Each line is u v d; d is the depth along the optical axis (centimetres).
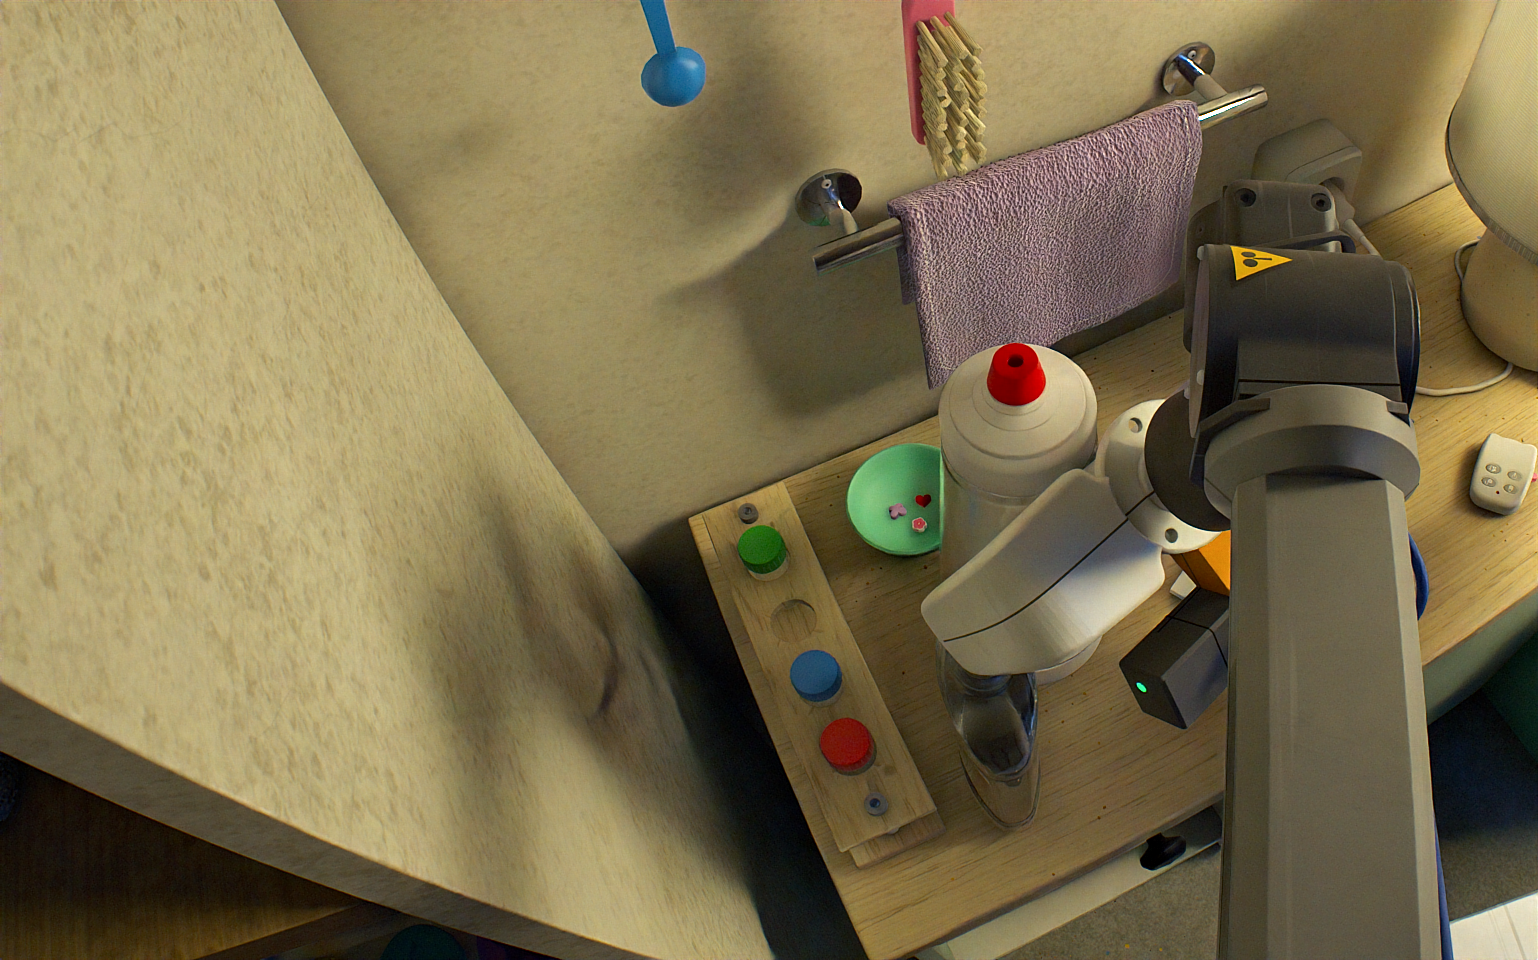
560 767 35.4
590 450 63.7
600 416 62.1
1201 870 119.7
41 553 12.8
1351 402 24.6
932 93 49.6
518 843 27.6
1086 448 46.5
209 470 19.6
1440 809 122.5
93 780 13.0
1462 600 64.0
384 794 21.1
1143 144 60.1
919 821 55.0
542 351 56.4
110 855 20.8
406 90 42.5
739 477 72.8
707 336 62.0
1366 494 24.1
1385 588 22.3
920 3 47.1
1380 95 78.8
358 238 37.6
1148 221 64.3
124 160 20.1
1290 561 22.9
